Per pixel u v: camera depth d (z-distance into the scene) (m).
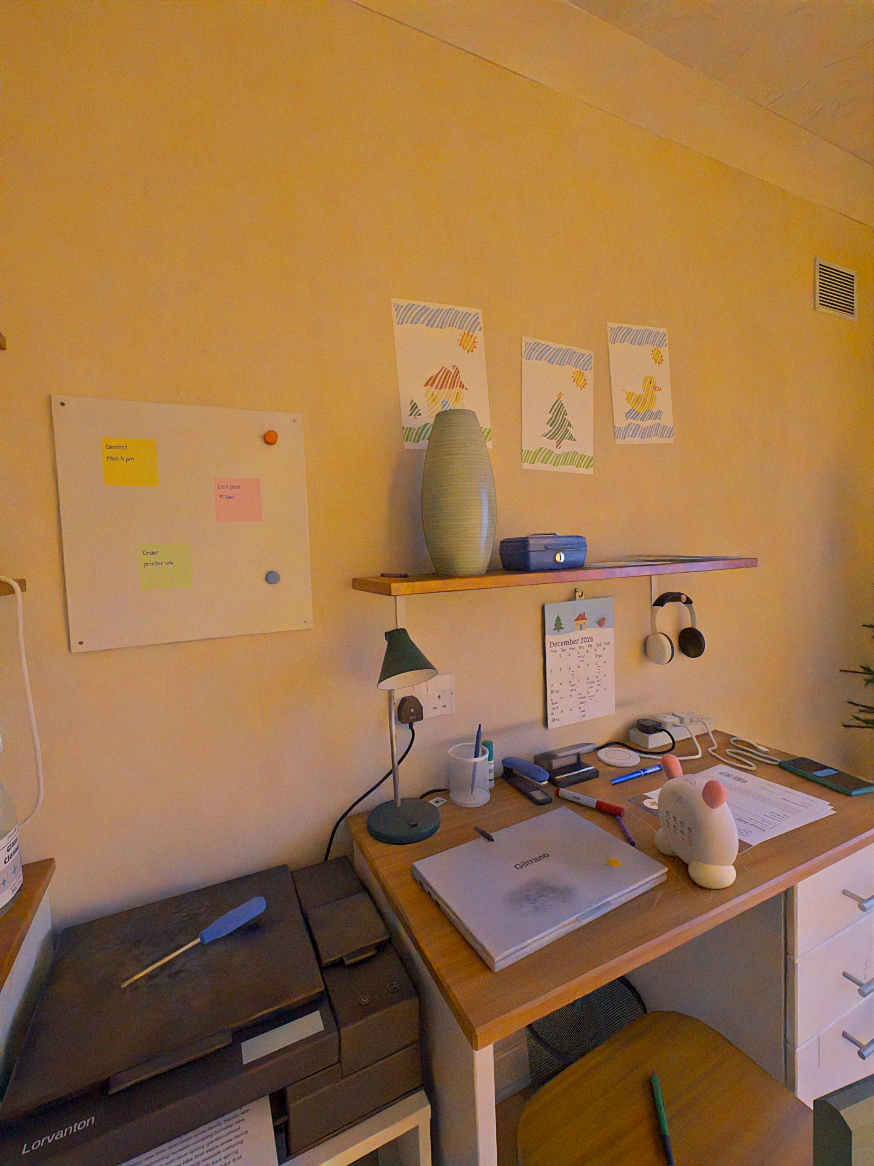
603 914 0.697
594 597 1.260
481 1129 0.565
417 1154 0.639
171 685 0.865
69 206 0.784
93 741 0.819
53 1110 0.523
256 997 0.626
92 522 0.800
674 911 0.697
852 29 1.141
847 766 1.777
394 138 1.003
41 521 0.782
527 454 1.159
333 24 0.946
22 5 0.753
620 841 0.828
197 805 0.888
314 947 0.727
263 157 0.901
